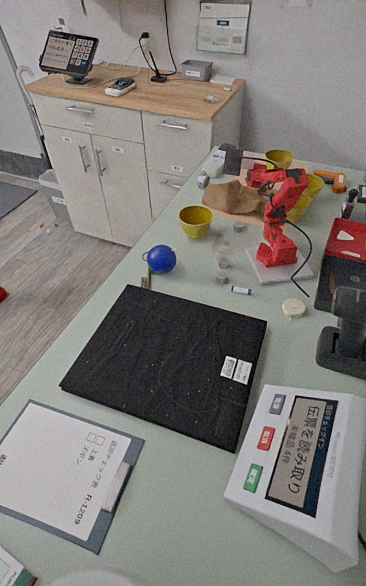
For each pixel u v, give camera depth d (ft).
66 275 6.898
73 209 7.071
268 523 1.732
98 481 1.929
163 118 4.946
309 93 5.407
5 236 7.764
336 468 1.650
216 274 2.935
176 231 3.479
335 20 4.800
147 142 5.314
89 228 7.288
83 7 5.919
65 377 2.284
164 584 1.666
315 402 1.957
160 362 2.342
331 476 1.633
